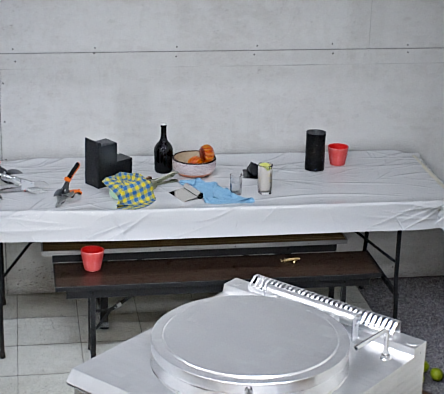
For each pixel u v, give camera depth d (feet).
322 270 18.858
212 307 13.586
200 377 12.109
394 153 21.208
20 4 19.519
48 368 18.675
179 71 20.320
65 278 18.330
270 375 12.126
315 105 20.915
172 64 20.260
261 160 20.711
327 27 20.480
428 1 20.614
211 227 18.471
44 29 19.717
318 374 12.213
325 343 12.818
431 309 21.027
